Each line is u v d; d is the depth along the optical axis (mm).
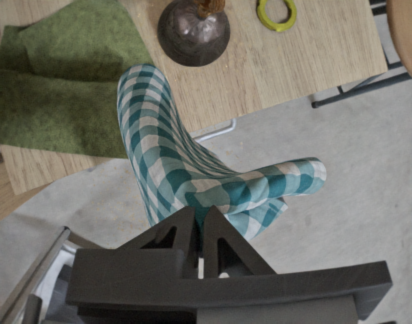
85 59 397
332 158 1262
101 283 82
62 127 403
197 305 78
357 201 1308
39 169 409
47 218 1109
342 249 1326
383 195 1330
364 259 1356
